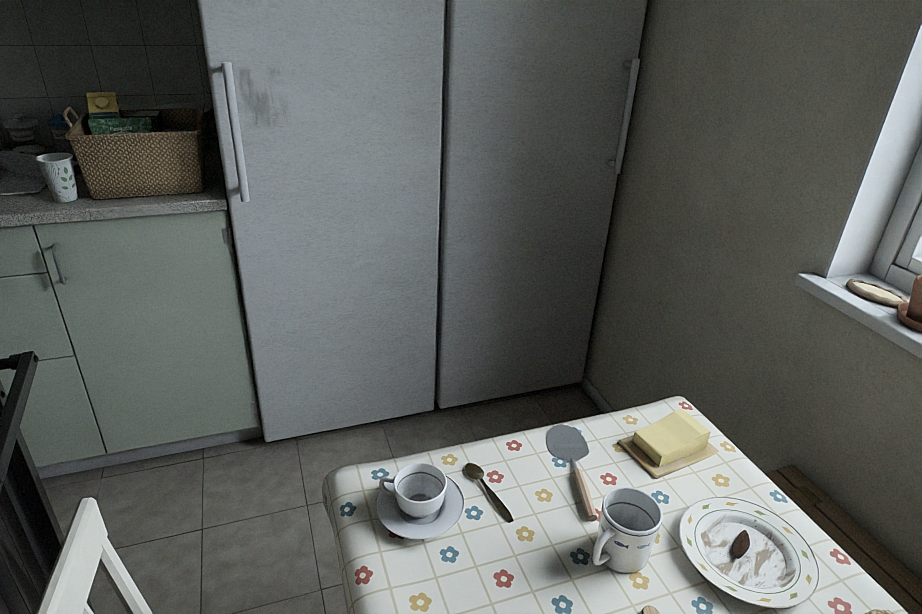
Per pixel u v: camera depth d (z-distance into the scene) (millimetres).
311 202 1707
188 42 1954
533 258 2052
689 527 921
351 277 1859
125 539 1748
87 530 747
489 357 2196
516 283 2078
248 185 1628
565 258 2096
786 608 829
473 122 1753
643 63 1838
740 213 1551
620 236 2071
